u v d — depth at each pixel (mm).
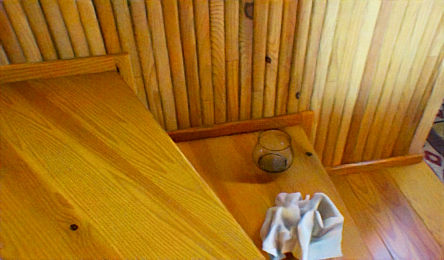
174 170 613
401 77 1021
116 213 554
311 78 970
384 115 1105
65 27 785
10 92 792
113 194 581
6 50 790
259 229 798
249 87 953
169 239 519
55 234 534
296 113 1025
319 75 968
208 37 849
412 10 899
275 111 1020
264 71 937
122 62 830
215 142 1002
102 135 683
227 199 859
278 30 868
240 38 865
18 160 643
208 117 989
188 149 986
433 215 1092
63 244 520
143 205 563
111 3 770
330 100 1027
